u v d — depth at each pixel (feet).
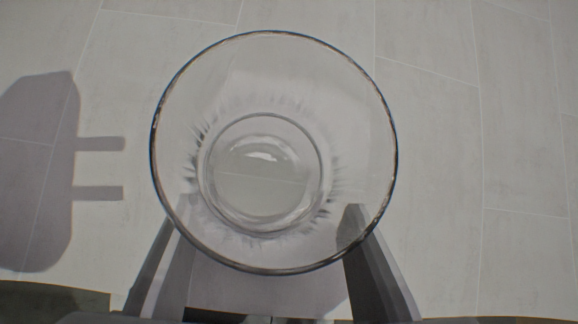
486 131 0.717
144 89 0.581
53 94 0.544
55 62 0.555
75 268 0.497
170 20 0.617
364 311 0.277
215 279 0.543
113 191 0.536
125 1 0.607
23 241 0.488
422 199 0.647
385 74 0.686
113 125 0.558
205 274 0.542
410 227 0.630
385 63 0.692
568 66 0.831
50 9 0.573
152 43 0.601
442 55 0.733
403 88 0.689
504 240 0.671
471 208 0.668
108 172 0.541
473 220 0.663
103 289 0.500
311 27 0.674
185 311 2.037
